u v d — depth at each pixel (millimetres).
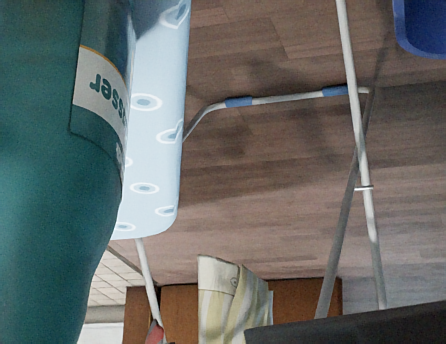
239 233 3222
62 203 250
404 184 2710
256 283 1546
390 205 2885
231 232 3215
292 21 1879
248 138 2445
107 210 272
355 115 1540
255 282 1543
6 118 251
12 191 247
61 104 255
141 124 411
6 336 249
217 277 1515
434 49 1515
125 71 289
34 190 247
